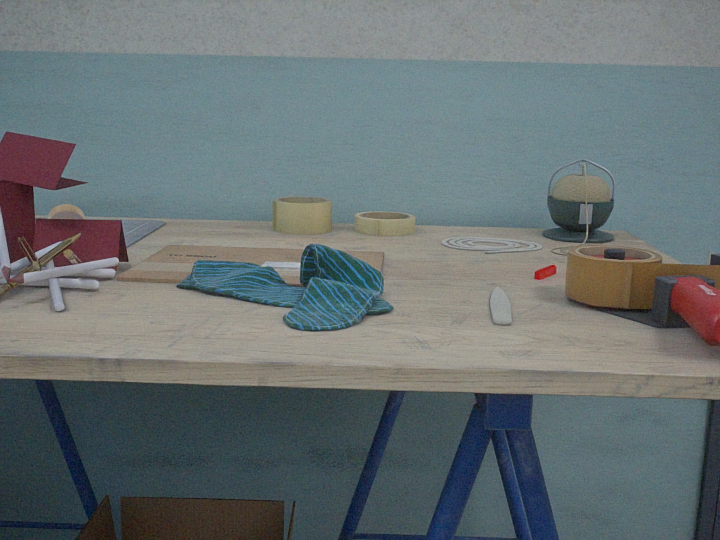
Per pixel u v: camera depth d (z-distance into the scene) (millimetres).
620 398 1490
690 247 1430
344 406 1504
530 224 1429
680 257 1434
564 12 1357
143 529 1305
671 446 1506
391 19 1365
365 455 1523
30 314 808
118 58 1387
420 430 1511
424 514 1545
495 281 999
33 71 1394
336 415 1508
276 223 1306
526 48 1370
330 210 1314
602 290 859
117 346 715
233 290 886
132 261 1064
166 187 1430
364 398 1500
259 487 1541
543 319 834
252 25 1372
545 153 1403
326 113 1398
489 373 681
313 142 1408
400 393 1398
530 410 708
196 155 1417
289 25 1371
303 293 854
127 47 1384
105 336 742
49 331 753
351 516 1454
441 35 1368
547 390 683
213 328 775
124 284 939
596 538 1547
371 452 1428
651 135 1393
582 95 1382
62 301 825
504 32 1365
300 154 1413
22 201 987
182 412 1514
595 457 1514
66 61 1390
